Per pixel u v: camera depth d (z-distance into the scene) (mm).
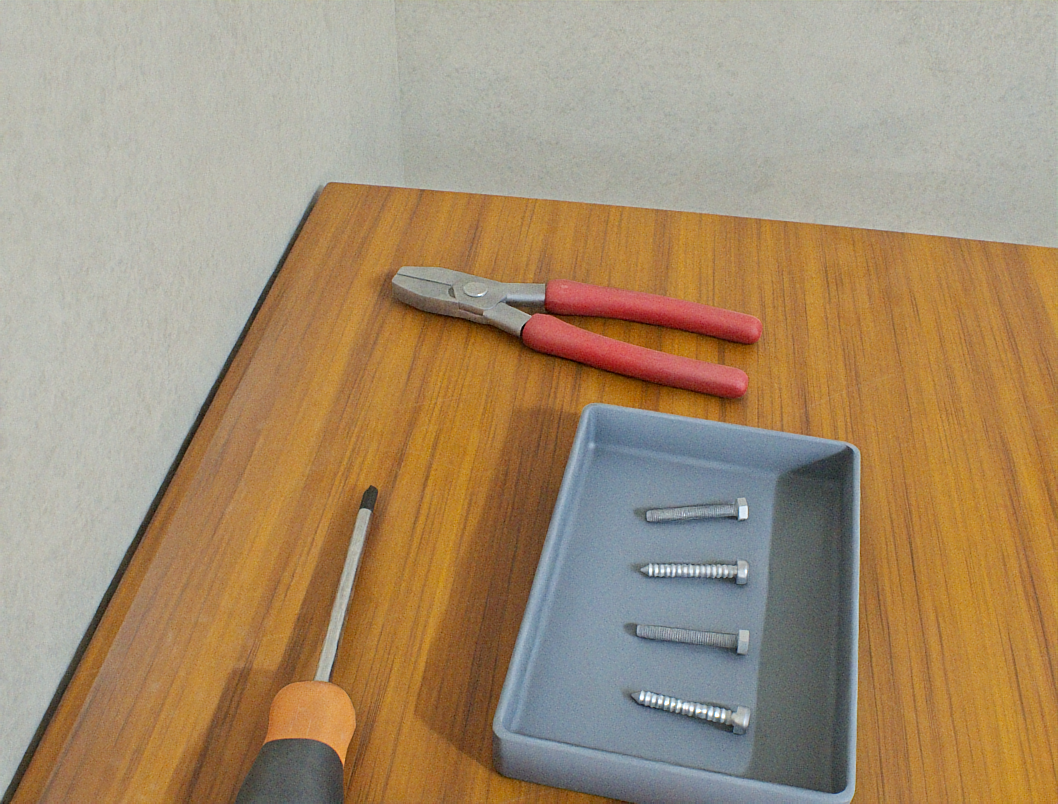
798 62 759
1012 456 474
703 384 494
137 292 420
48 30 336
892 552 432
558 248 586
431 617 406
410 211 610
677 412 491
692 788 337
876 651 397
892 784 357
